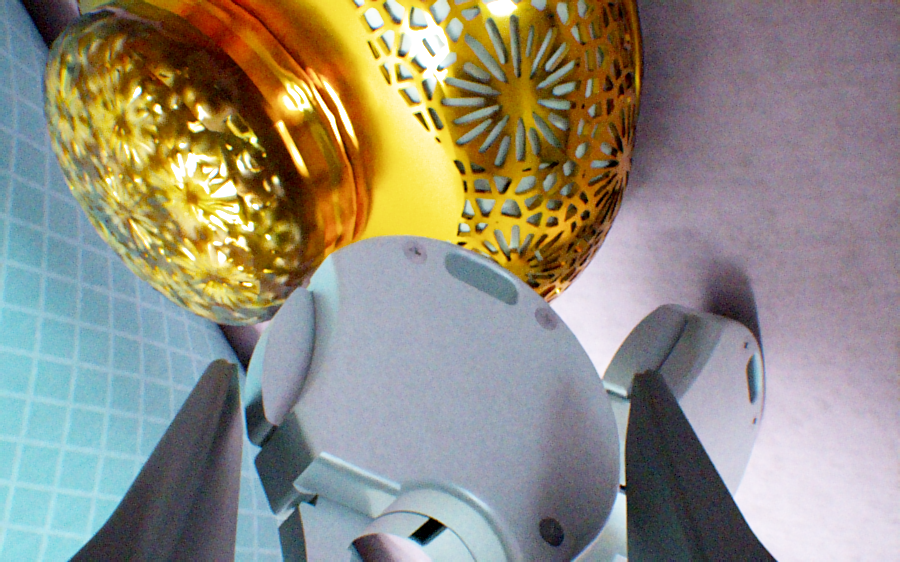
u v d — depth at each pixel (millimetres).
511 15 157
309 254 172
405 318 135
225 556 124
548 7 158
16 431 271
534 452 134
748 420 217
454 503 127
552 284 187
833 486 225
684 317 201
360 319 131
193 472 111
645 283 224
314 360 132
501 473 130
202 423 117
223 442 121
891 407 203
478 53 157
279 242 166
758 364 215
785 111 180
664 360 199
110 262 295
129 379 292
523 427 136
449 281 143
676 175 202
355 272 135
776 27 173
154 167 164
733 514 107
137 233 177
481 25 155
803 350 208
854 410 209
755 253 202
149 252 179
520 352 143
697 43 183
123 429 289
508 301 151
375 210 178
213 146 159
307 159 168
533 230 173
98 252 291
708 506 108
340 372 126
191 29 162
